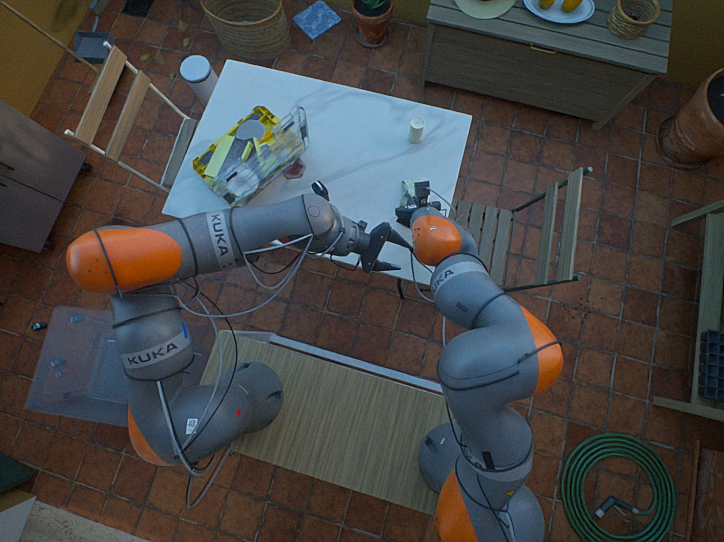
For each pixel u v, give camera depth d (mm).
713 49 1810
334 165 1148
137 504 1615
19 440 1676
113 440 1673
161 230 597
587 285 1803
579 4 1515
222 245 648
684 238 1849
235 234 656
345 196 1126
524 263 1831
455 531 648
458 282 663
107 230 573
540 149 1964
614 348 1736
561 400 1689
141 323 632
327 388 1114
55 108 2057
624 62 1519
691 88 2039
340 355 1611
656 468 1606
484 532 624
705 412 1403
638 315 1768
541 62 1660
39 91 2065
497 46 1644
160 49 2134
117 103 2058
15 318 1799
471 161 1955
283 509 1604
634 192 1905
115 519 1601
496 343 534
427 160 1148
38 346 1769
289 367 1128
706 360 1461
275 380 1093
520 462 574
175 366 667
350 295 1806
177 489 1626
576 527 1559
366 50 2113
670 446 1640
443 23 1582
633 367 1716
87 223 1904
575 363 1723
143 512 1607
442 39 1690
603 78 1648
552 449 1644
